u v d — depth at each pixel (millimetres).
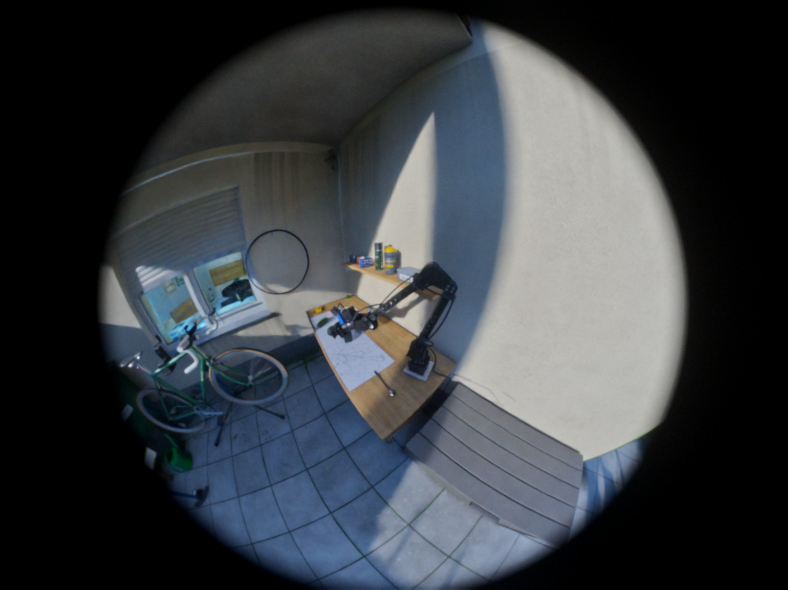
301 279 1314
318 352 1747
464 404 640
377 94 325
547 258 298
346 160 908
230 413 676
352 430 919
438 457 405
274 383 1201
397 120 428
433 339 885
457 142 334
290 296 1285
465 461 362
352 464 651
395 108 381
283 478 401
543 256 307
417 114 346
